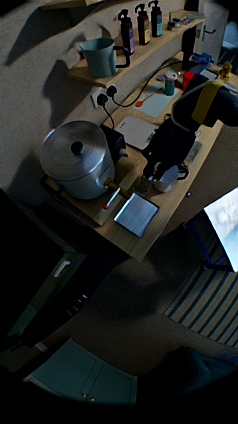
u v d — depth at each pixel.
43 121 0.608
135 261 1.427
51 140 0.518
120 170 0.668
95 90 0.736
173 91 0.900
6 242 0.449
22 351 0.970
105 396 0.660
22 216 0.474
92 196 0.616
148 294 1.332
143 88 0.956
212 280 1.299
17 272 0.421
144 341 1.196
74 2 0.240
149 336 1.208
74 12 0.349
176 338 1.173
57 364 0.801
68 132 0.516
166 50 0.974
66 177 0.478
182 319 1.225
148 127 0.852
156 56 0.935
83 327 1.281
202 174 1.587
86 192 0.574
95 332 1.259
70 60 0.521
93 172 0.491
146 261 1.418
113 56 0.442
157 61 0.983
